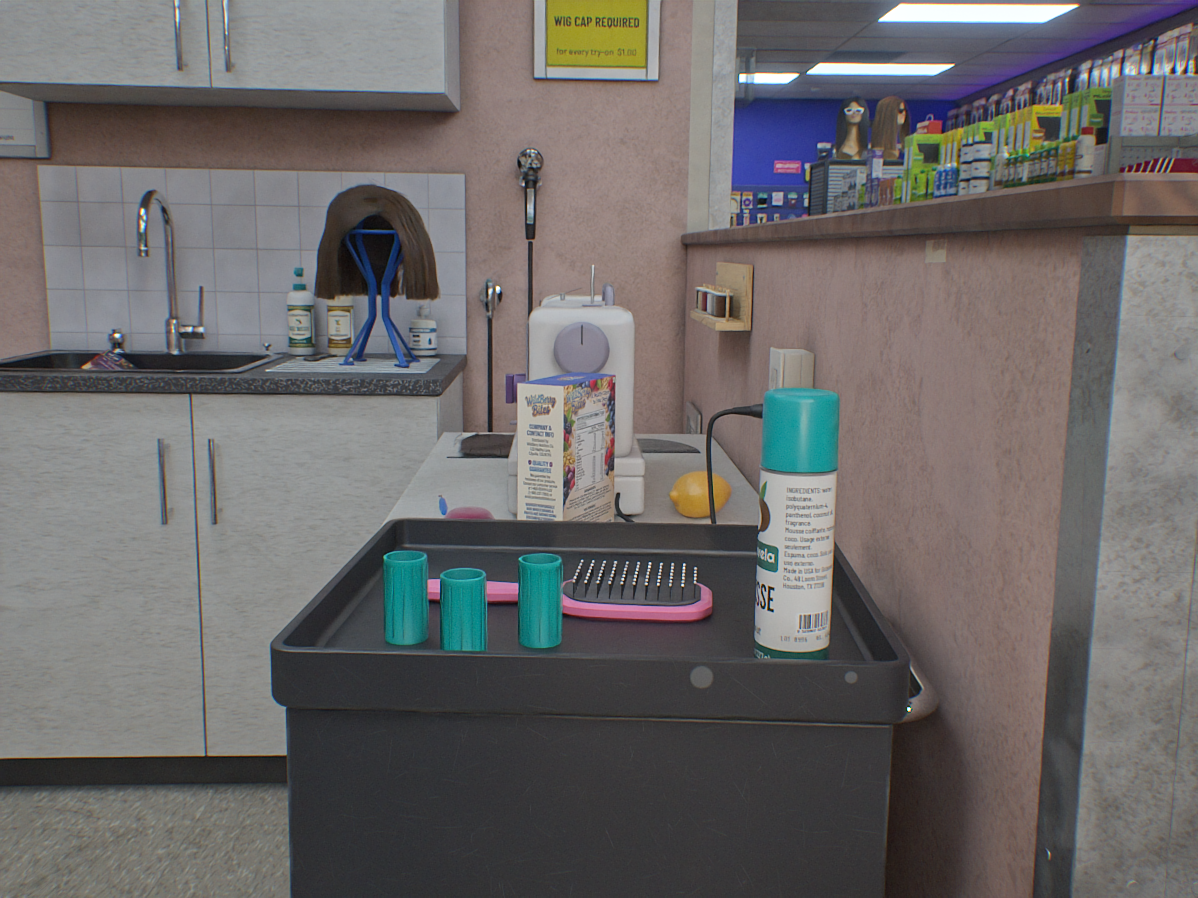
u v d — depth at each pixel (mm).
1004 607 763
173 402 2255
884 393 1049
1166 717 644
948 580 872
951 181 6096
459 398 2727
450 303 2765
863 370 1123
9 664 2333
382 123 2702
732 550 1112
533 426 1321
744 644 864
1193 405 615
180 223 2717
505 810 777
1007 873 758
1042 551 703
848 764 761
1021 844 735
